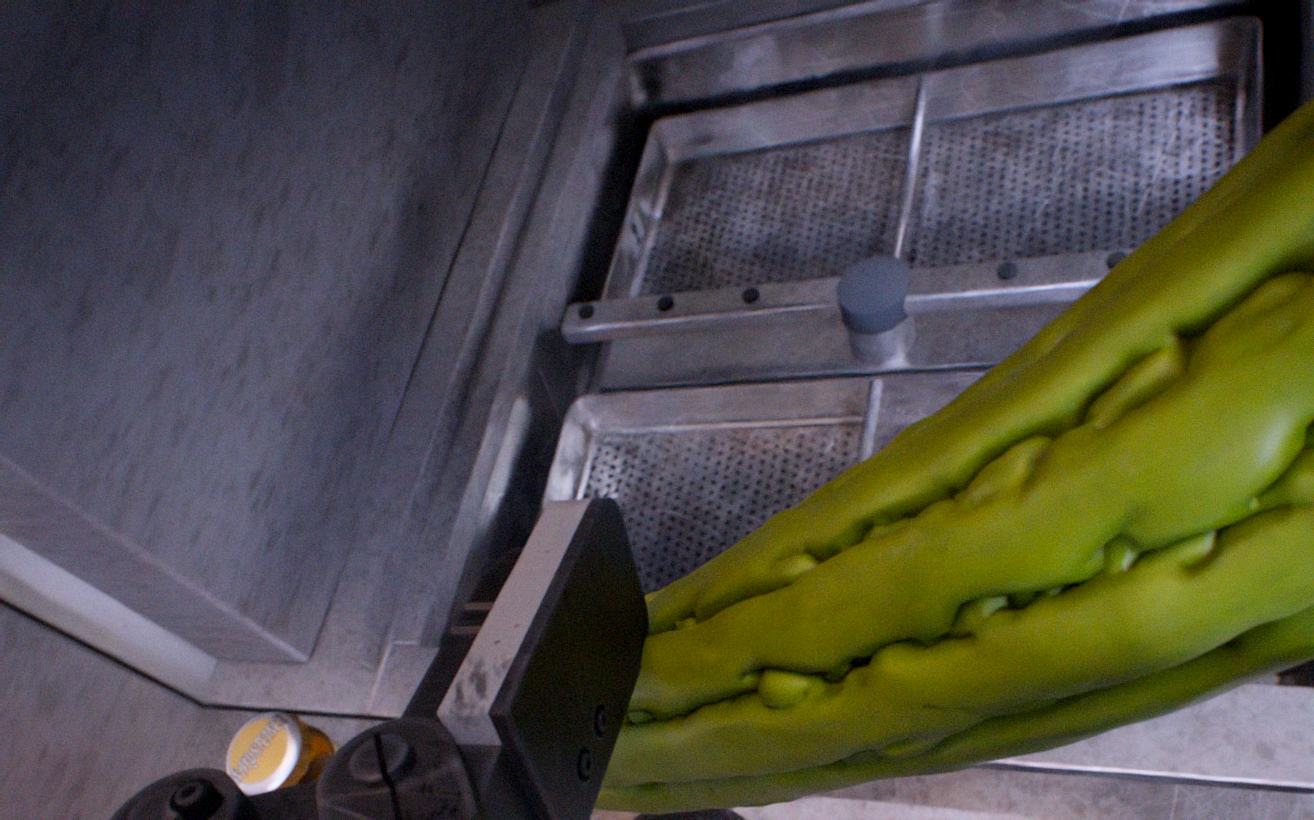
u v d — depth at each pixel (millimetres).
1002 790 412
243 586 516
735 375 638
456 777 74
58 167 404
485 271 624
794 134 745
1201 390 57
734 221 739
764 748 103
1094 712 78
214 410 489
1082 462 63
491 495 615
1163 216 618
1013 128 686
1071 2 630
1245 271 56
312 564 563
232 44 481
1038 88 676
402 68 600
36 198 397
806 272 696
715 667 101
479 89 677
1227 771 388
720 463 655
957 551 73
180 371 468
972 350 586
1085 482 63
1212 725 397
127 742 534
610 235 740
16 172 388
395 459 611
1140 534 63
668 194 775
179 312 465
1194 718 400
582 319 638
